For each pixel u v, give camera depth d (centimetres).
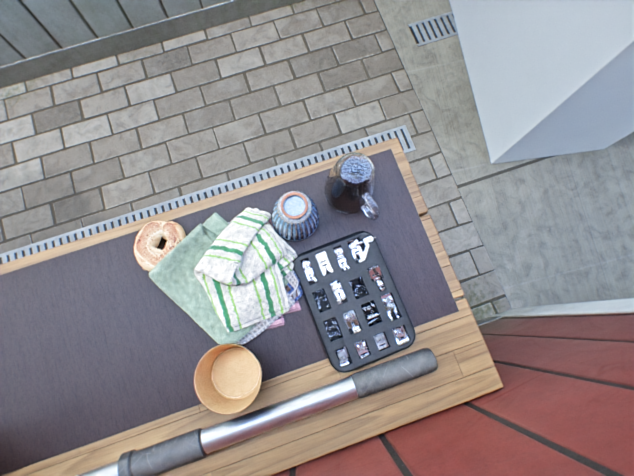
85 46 165.8
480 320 148.4
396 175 72.2
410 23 179.6
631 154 166.0
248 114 169.8
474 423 55.3
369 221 70.3
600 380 55.3
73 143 166.7
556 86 121.1
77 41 162.9
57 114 169.5
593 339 76.0
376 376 60.7
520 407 55.3
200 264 62.4
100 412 63.5
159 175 163.7
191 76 173.5
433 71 174.4
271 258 64.4
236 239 63.9
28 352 65.4
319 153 165.5
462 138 167.6
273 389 64.4
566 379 59.8
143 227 67.3
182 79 173.3
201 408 63.8
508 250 157.2
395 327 64.4
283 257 66.9
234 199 71.2
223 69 174.4
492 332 119.1
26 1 140.6
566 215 160.3
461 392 64.4
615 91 117.2
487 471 41.5
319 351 65.6
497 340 105.1
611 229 159.1
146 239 66.6
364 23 179.4
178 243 66.6
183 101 170.9
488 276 154.9
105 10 154.0
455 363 65.4
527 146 151.1
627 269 155.6
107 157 165.3
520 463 40.8
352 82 173.1
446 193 162.2
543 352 78.5
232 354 65.2
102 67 174.4
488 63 156.9
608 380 54.0
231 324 62.4
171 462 58.1
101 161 165.1
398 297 65.5
